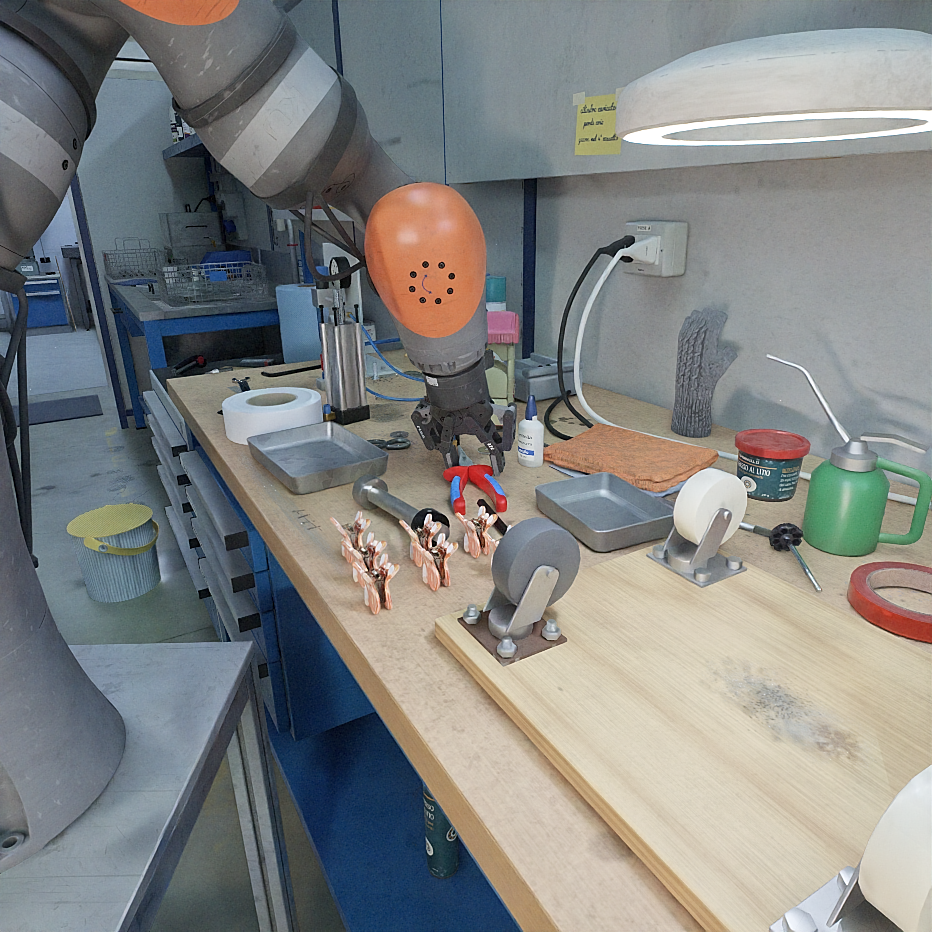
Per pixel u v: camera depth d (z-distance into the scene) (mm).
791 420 999
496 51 1359
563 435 1056
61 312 7323
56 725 582
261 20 567
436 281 693
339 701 1217
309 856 1378
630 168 1112
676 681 490
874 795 394
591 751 429
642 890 366
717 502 614
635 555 665
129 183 3747
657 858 362
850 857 357
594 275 1307
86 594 2340
